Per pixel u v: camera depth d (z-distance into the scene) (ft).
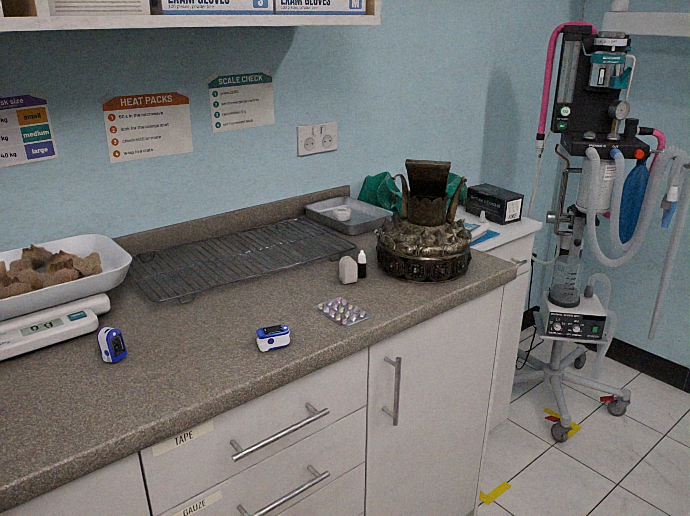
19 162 3.867
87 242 4.185
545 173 8.377
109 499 2.747
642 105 7.346
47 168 4.001
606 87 5.809
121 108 4.200
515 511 5.926
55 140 3.979
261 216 5.262
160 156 4.517
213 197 4.941
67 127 4.004
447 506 5.119
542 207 8.623
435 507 4.974
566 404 7.592
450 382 4.470
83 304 3.542
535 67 7.406
